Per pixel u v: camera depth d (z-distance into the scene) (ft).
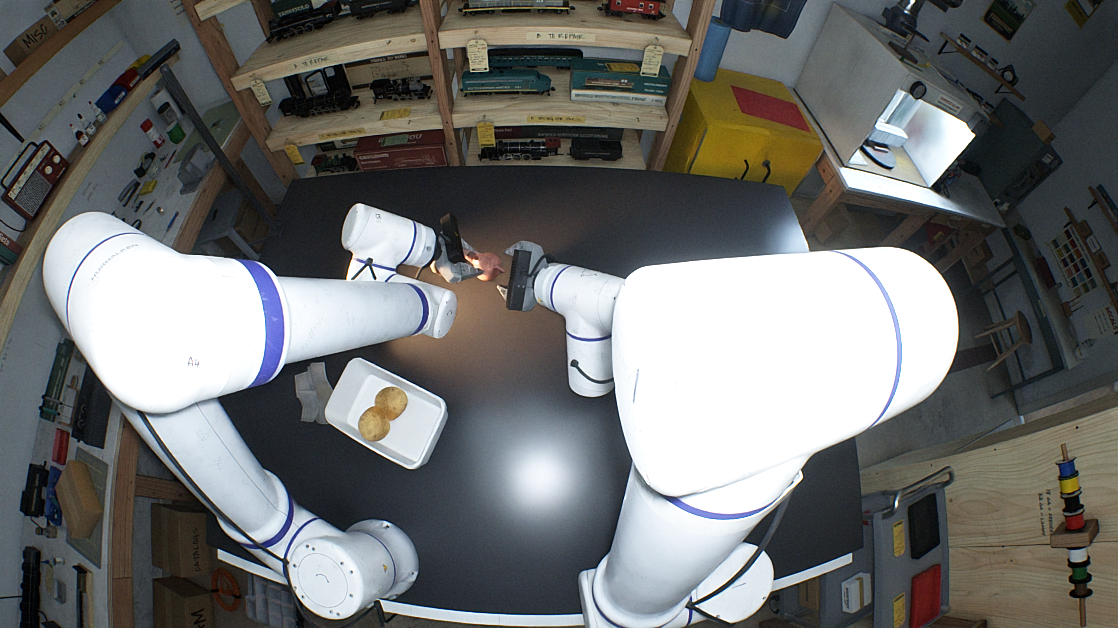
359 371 2.908
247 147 5.666
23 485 1.396
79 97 2.288
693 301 0.557
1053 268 4.243
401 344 3.191
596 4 3.622
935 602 1.907
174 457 0.902
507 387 3.065
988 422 5.088
